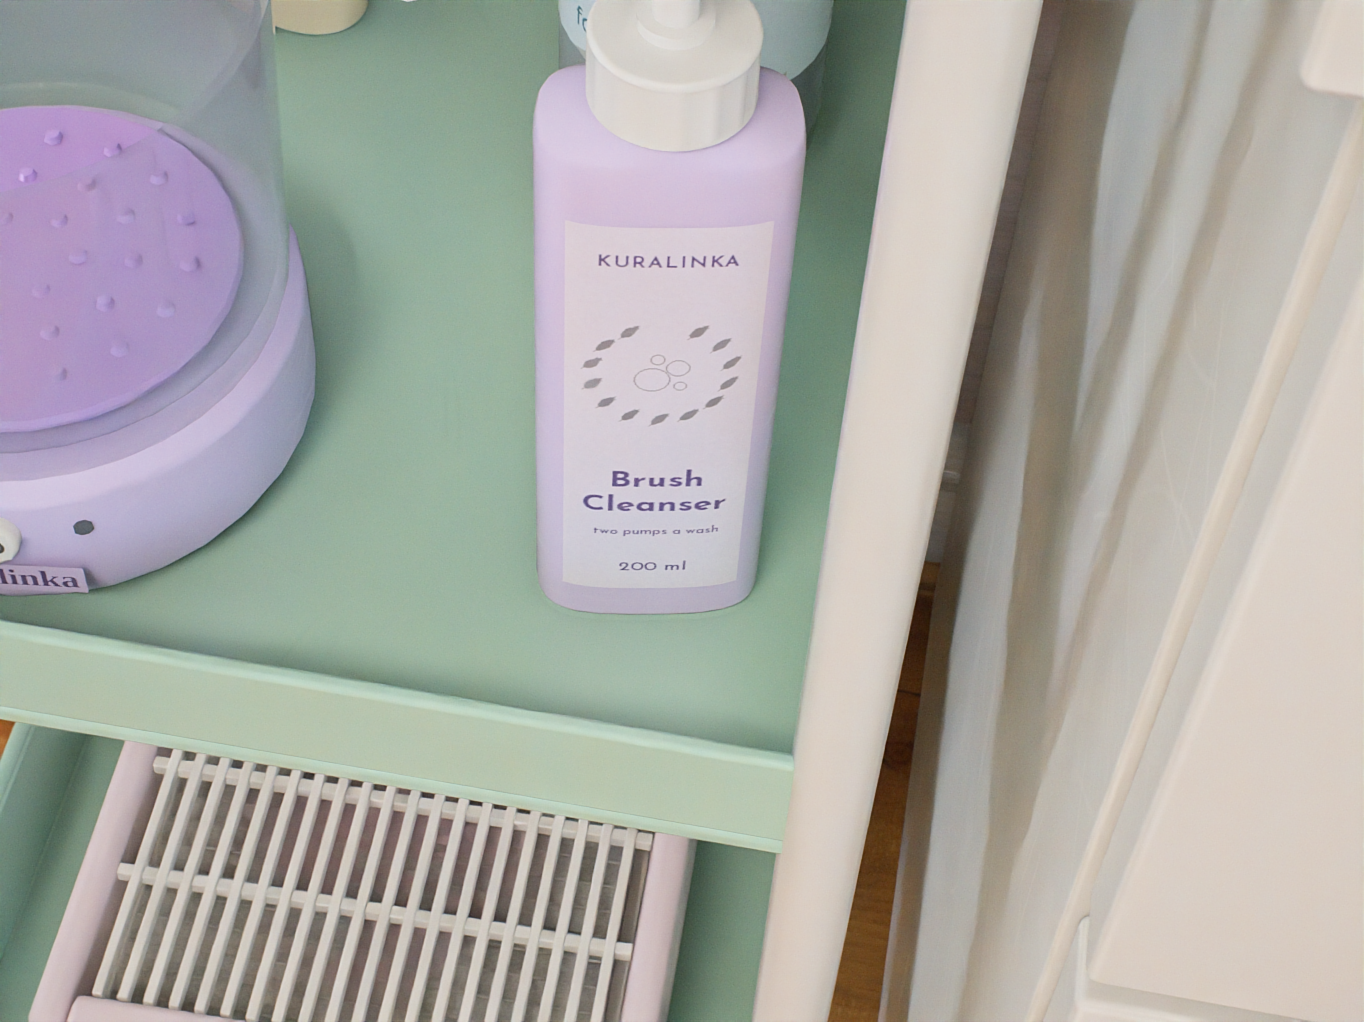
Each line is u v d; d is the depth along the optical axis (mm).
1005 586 641
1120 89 537
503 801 510
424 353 581
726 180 428
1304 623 285
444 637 531
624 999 745
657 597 530
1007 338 830
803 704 462
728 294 452
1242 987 357
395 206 610
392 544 546
